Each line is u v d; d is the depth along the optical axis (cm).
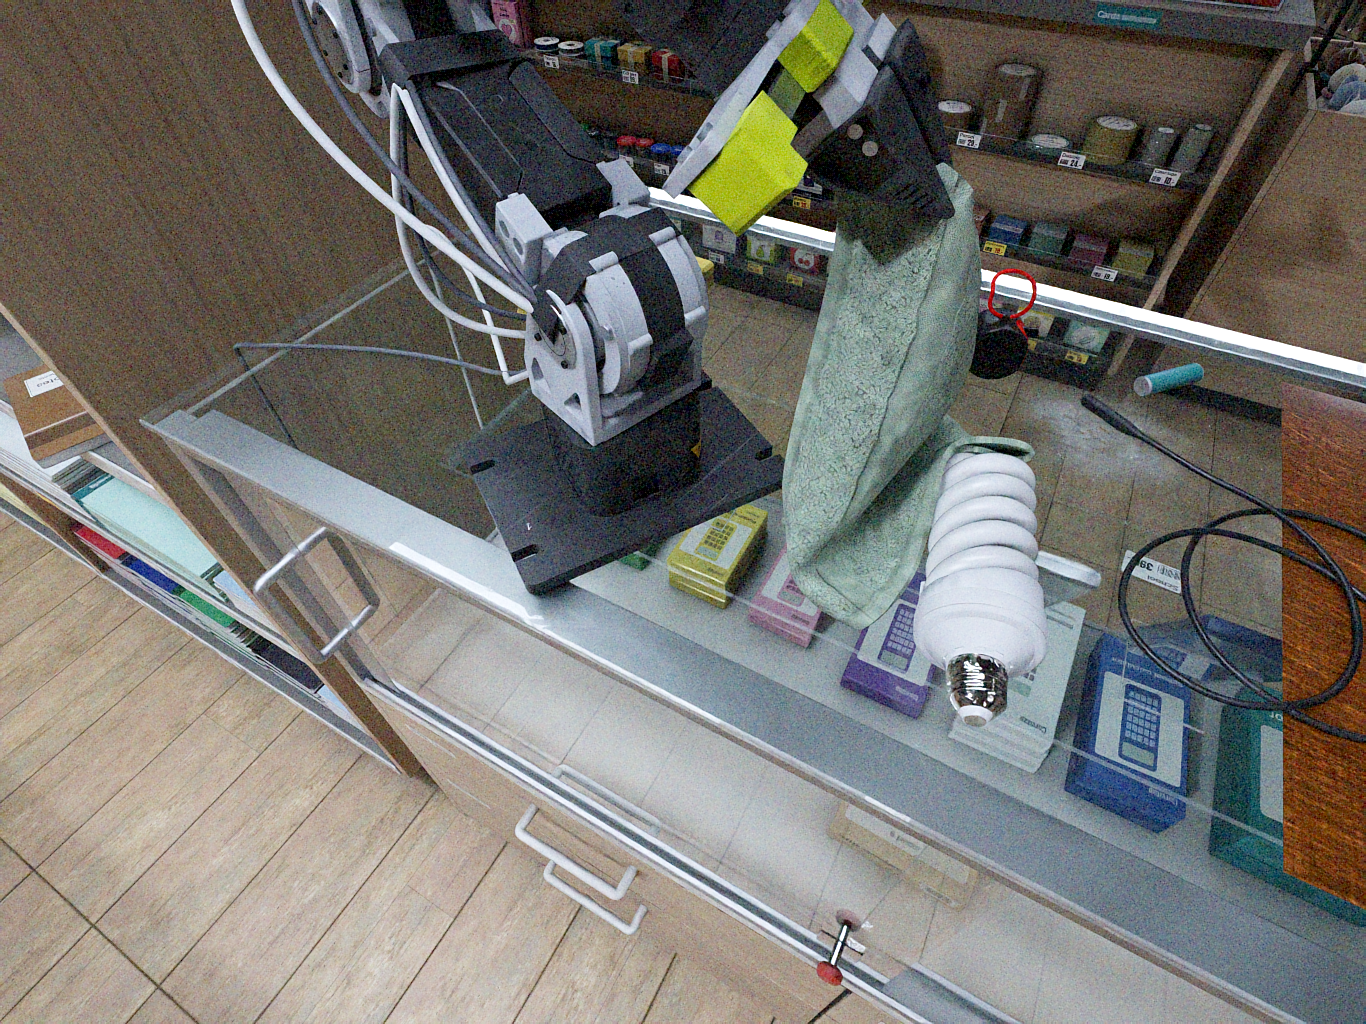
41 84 45.8
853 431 33.5
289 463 47.4
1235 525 164.8
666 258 32.4
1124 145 153.8
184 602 120.1
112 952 109.1
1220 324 175.4
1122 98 155.7
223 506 55.4
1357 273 155.4
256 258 62.2
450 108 33.3
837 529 36.4
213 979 106.7
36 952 109.1
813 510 35.7
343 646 72.5
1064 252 178.6
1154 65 149.4
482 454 45.3
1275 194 153.2
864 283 30.7
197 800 124.4
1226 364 180.9
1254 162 169.6
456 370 90.0
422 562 41.7
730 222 22.0
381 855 118.1
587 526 41.2
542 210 32.7
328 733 132.5
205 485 53.8
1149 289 169.1
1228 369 181.5
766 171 20.1
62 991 105.8
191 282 58.2
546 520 41.6
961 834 31.4
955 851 31.7
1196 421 189.0
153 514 99.7
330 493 46.3
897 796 32.5
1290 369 53.7
